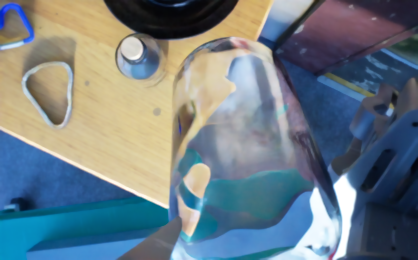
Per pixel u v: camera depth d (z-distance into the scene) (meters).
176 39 0.388
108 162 0.398
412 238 0.187
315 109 1.266
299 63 1.223
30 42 0.398
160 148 0.399
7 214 1.048
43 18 0.398
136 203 1.036
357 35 0.807
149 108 0.399
